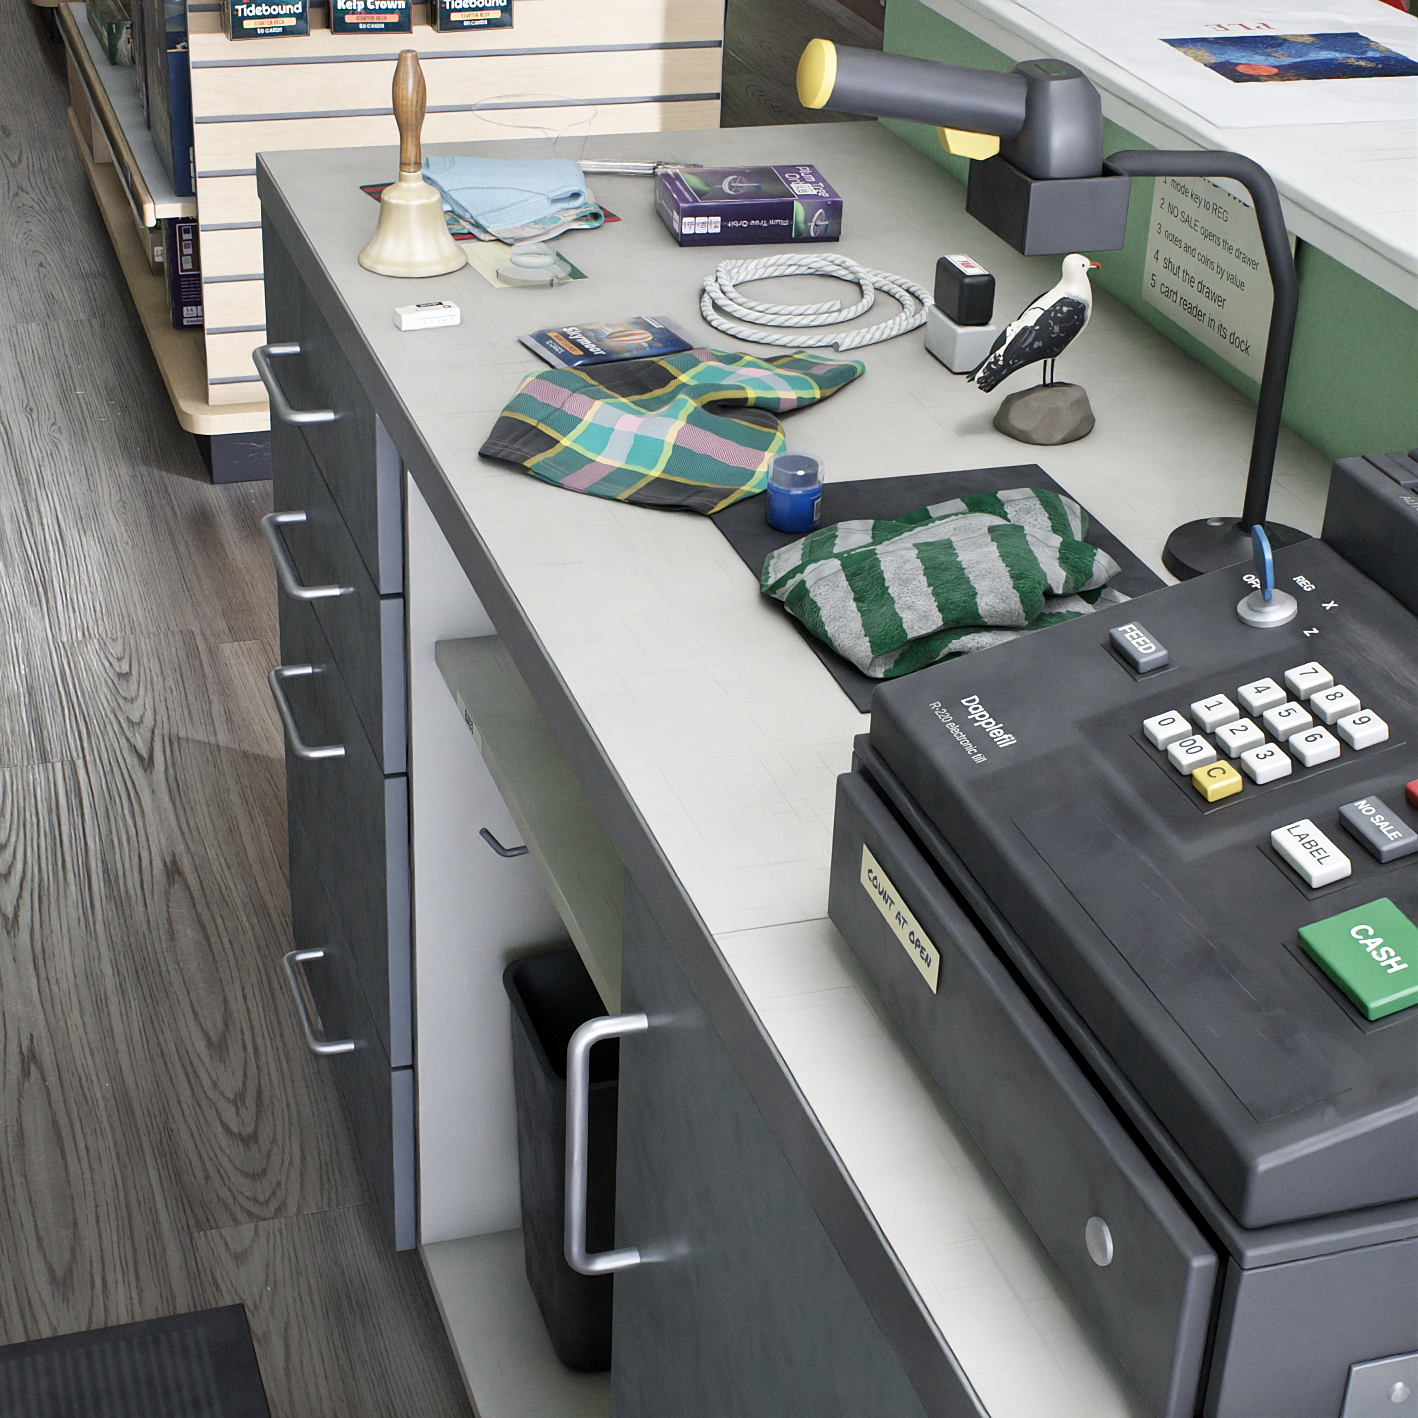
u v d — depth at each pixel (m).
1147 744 1.043
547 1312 2.065
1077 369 1.831
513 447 1.639
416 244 1.948
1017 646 1.124
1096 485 1.648
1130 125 1.708
